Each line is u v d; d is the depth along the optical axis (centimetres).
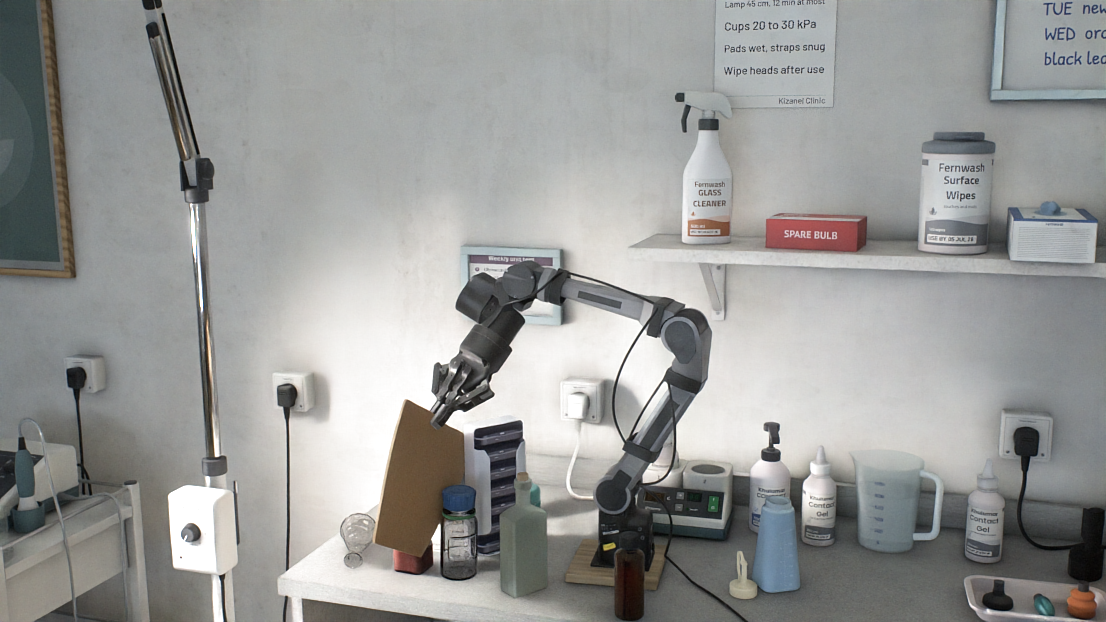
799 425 200.3
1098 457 185.0
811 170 191.7
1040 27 175.7
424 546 166.0
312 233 225.7
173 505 197.5
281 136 224.0
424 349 222.1
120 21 231.4
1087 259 158.7
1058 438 186.5
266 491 240.6
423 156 214.7
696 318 163.7
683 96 182.1
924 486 195.0
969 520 177.6
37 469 220.4
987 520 175.2
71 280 247.5
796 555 166.8
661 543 185.8
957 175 166.7
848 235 173.7
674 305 165.9
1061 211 170.4
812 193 192.4
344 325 227.0
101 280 244.8
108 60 234.1
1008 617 154.6
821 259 172.2
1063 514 185.4
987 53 179.6
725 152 195.9
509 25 204.5
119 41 232.4
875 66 185.4
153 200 236.7
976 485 192.2
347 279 224.9
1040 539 186.5
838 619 157.7
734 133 194.8
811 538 184.1
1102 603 158.3
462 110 210.5
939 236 169.5
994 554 176.3
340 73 217.3
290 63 220.4
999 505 175.0
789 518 165.4
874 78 185.8
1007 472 190.1
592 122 202.7
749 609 161.1
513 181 209.7
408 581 171.5
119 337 246.0
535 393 216.0
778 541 165.4
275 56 221.2
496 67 206.8
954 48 181.0
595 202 205.2
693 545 184.9
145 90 232.5
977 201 167.5
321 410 232.4
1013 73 178.1
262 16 220.6
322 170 222.4
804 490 184.3
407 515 161.8
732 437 204.7
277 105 223.0
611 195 204.0
